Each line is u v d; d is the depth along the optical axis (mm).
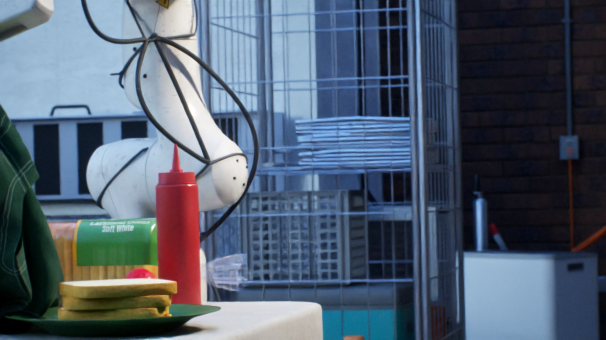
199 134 2425
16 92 7612
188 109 2427
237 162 2453
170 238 2110
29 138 7455
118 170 2496
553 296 6986
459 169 5807
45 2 1858
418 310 5055
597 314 7139
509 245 8902
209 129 2468
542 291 6992
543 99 8859
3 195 1829
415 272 5056
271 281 5157
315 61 7308
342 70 7869
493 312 7222
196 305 1909
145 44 2428
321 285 5189
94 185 2525
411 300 5302
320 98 7383
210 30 5342
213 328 1843
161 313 1791
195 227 2121
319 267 5183
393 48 9038
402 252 7691
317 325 2162
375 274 7722
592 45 8802
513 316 7126
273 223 5542
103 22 7521
